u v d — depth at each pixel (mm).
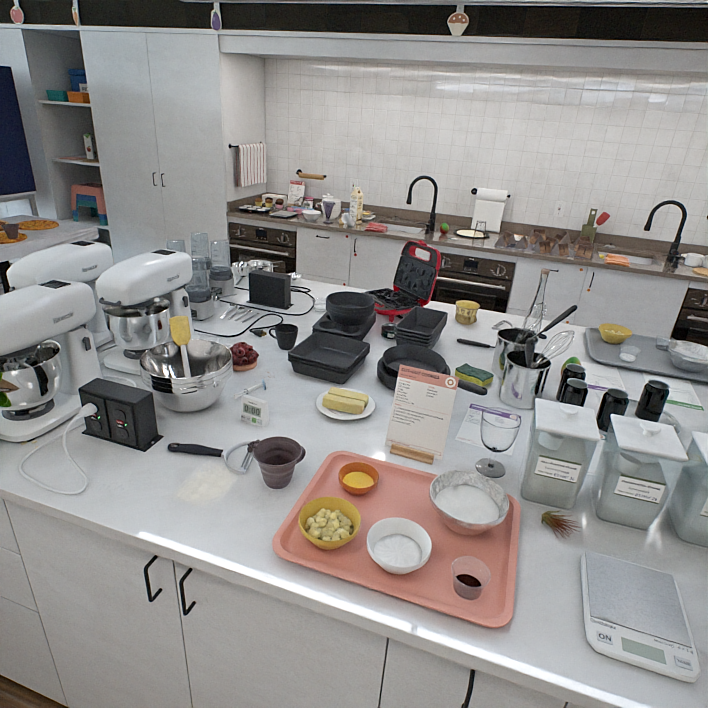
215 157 3932
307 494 1090
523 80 3642
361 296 1933
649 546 1046
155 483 1124
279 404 1450
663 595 916
